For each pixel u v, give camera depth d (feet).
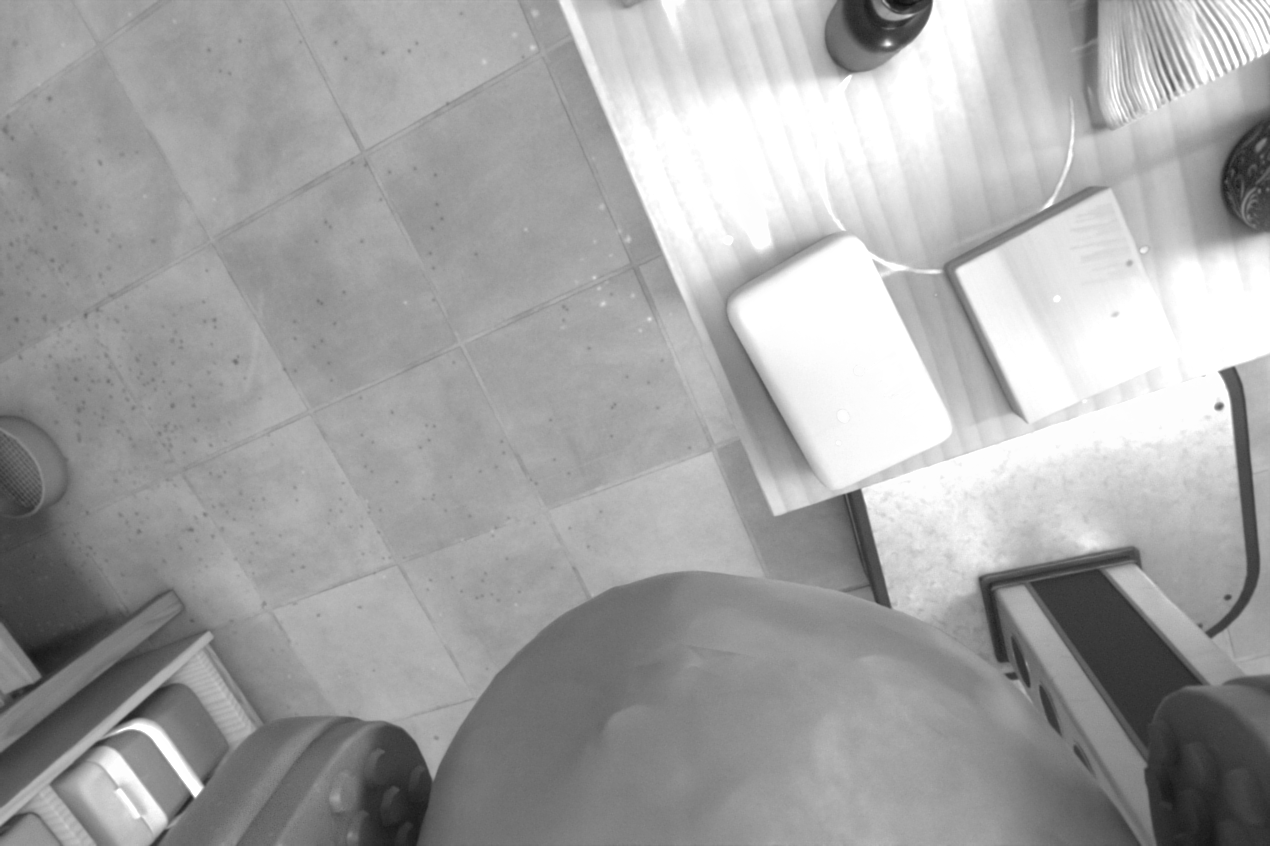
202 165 3.837
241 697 5.046
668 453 3.945
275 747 0.183
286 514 4.500
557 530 4.226
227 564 4.710
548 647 0.188
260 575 4.695
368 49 3.505
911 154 1.077
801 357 1.086
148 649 5.081
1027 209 1.076
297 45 3.554
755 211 1.138
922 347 1.167
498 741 0.169
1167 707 0.168
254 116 3.705
